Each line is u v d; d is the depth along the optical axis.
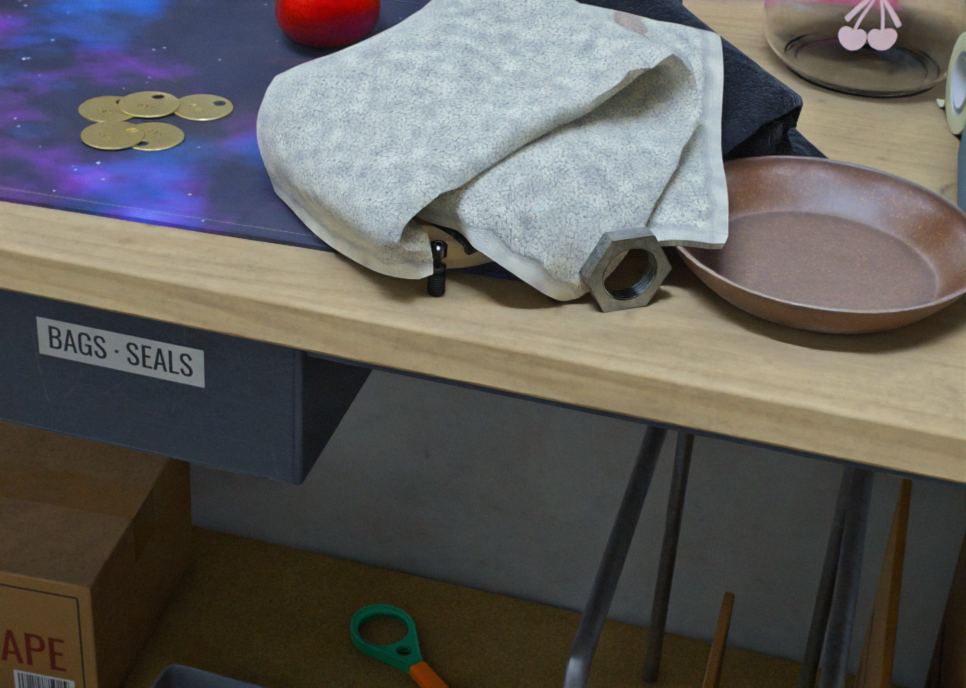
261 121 0.805
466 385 0.820
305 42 0.973
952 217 0.815
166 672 1.485
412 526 1.721
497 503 1.678
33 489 1.537
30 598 1.450
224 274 0.771
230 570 1.705
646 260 0.806
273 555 1.728
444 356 0.747
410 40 0.787
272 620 1.647
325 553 1.769
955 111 0.947
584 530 1.666
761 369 0.732
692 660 1.635
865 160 0.912
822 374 0.731
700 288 0.787
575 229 0.750
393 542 1.738
